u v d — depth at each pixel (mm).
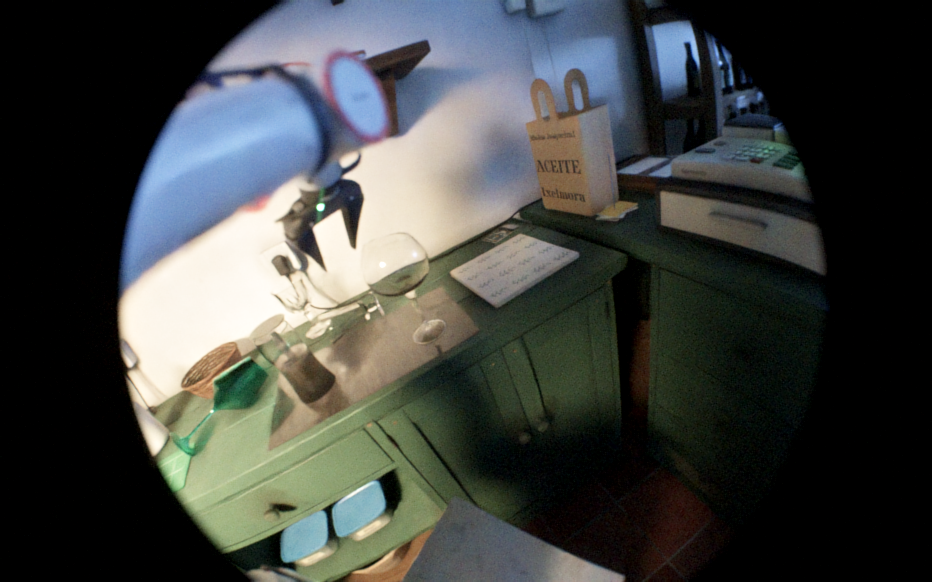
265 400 649
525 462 862
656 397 898
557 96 983
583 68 978
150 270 123
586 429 944
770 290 429
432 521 818
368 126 245
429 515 835
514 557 426
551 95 709
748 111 1431
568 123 717
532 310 612
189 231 135
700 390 711
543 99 969
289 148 183
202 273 766
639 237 663
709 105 903
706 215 531
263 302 866
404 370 584
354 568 763
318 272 901
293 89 188
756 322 499
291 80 188
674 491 983
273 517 539
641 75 1078
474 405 694
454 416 682
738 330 543
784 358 469
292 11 614
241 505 537
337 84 213
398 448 635
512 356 674
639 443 1170
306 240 467
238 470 496
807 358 421
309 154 205
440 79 827
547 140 809
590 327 746
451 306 718
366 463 623
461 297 739
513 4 768
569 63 952
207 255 756
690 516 898
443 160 923
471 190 995
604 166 781
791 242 407
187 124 123
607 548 918
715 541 798
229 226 755
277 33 625
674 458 950
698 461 834
